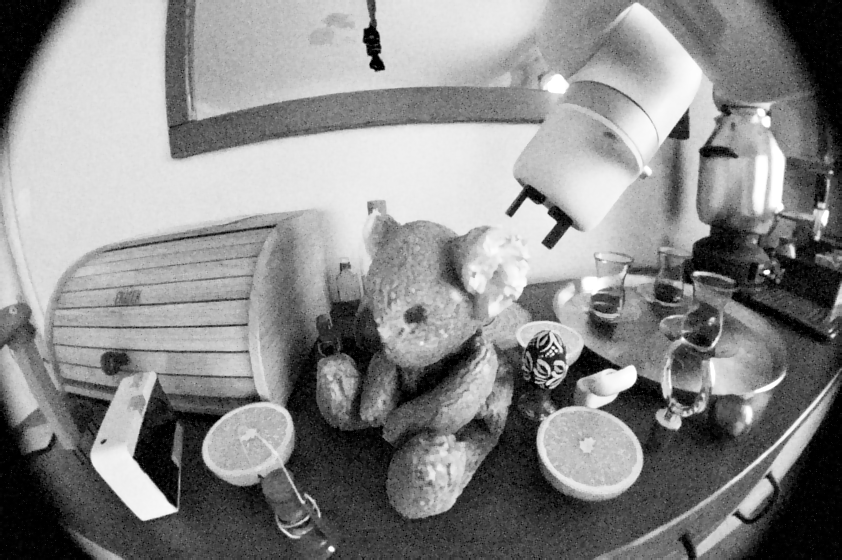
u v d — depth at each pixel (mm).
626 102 127
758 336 257
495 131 484
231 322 240
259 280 247
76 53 322
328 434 233
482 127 480
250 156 461
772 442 125
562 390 264
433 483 135
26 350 113
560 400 251
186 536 122
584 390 220
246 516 149
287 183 483
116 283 253
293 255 332
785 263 437
